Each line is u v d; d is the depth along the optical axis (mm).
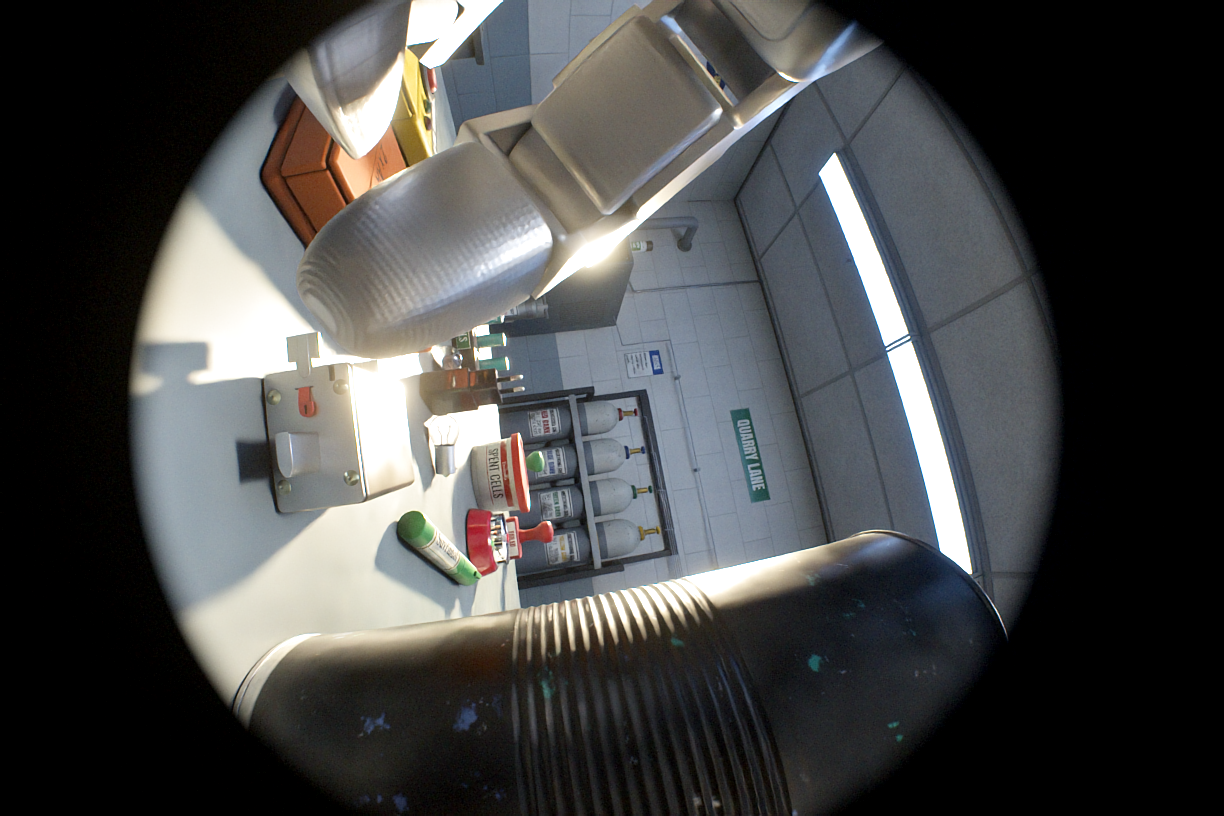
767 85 59
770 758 75
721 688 85
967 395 1716
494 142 59
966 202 1530
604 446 2639
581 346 3085
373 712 82
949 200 1618
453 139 604
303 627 120
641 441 2956
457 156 53
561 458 2585
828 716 79
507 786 72
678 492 2894
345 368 122
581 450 2595
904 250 1945
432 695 86
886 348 2104
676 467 2935
